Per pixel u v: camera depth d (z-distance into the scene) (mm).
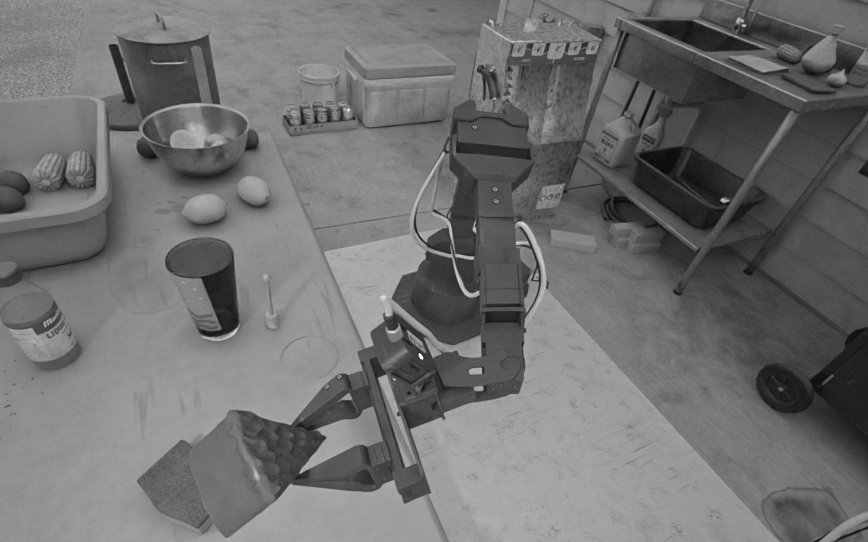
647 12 2503
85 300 778
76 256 822
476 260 519
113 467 589
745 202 2020
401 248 1087
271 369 719
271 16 4495
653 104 2645
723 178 2243
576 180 2791
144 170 1071
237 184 1071
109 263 846
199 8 4436
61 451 596
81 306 768
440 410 434
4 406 631
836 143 1910
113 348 716
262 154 1178
